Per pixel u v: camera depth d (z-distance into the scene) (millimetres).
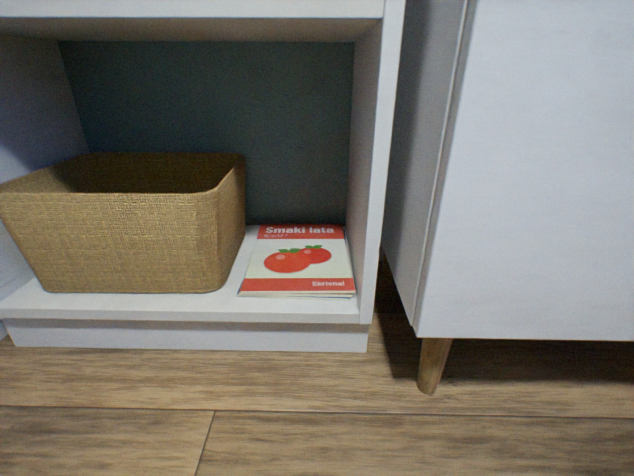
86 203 419
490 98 241
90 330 504
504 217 282
